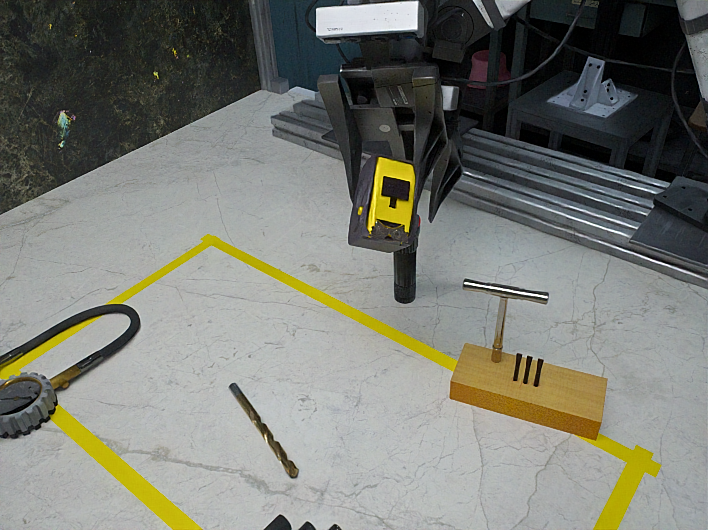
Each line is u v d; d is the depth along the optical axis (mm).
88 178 1095
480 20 714
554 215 881
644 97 2260
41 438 661
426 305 797
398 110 636
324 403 681
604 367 702
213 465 626
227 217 977
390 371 712
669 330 742
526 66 3330
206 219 976
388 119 621
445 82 769
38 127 1012
